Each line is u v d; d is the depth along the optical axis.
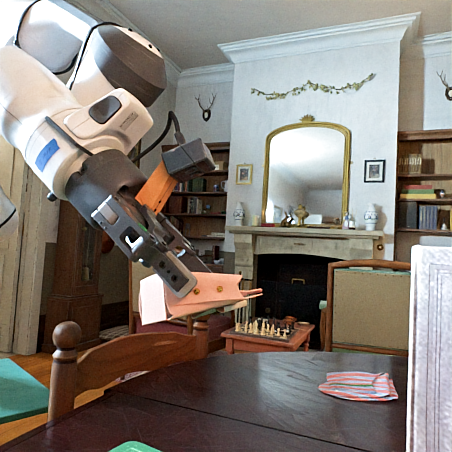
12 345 3.578
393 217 3.864
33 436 0.461
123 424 0.504
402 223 4.010
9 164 3.500
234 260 4.471
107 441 0.459
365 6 3.723
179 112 5.436
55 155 0.372
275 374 0.745
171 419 0.527
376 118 3.999
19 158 3.443
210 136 5.221
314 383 0.707
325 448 0.472
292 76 4.377
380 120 3.982
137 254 0.318
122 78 0.445
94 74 0.448
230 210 4.539
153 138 4.979
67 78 3.627
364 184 3.992
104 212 0.329
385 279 2.178
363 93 4.067
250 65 4.585
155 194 0.382
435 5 3.661
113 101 0.380
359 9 3.774
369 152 3.998
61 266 3.493
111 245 4.183
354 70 4.121
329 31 4.123
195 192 4.949
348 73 4.142
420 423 0.184
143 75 0.449
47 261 3.478
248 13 3.944
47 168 0.378
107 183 0.367
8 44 0.568
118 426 0.498
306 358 0.871
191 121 5.351
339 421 0.552
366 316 2.220
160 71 0.470
